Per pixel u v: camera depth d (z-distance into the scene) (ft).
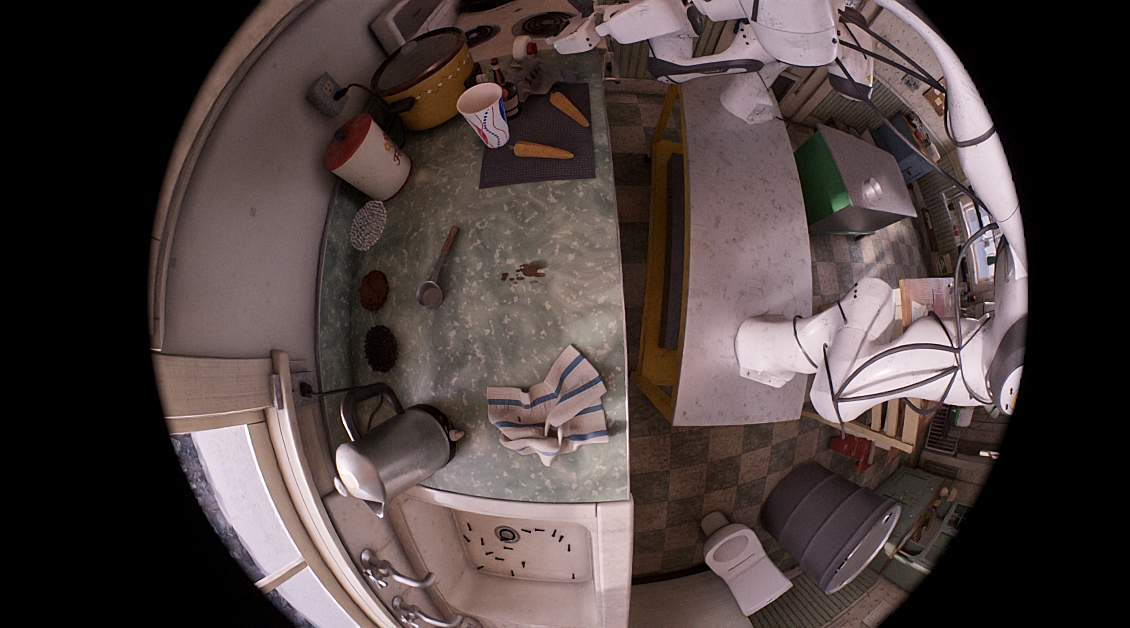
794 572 3.288
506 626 1.194
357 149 1.101
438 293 1.575
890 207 2.566
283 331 0.931
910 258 4.701
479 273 1.600
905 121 2.558
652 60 1.389
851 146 2.692
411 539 1.322
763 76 1.682
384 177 1.447
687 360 2.019
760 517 3.961
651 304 3.845
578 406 1.398
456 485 1.428
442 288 1.590
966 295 2.498
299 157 0.925
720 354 2.022
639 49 3.875
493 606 1.374
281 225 0.894
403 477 0.908
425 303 1.543
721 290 2.084
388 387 1.214
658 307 3.839
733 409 1.963
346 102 1.206
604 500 1.423
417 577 1.238
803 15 0.256
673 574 3.687
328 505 0.816
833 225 3.676
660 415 4.335
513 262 1.607
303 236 1.107
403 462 0.950
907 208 2.586
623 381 1.520
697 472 4.179
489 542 1.964
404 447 1.016
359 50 1.062
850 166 2.631
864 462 2.680
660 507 4.092
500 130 1.536
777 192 2.202
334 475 1.061
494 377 1.524
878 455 2.618
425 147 1.730
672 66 1.338
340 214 1.418
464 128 1.743
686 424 1.955
